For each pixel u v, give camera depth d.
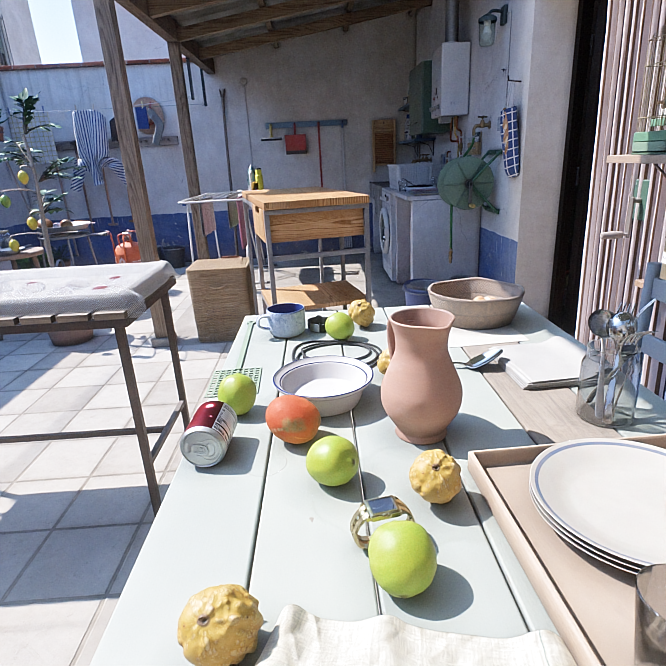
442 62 3.733
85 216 6.044
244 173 5.964
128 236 4.683
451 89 3.797
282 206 2.218
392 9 4.764
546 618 0.460
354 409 0.859
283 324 1.196
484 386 0.919
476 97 3.656
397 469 0.689
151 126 5.741
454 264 3.833
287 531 0.585
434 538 0.562
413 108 4.589
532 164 2.907
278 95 5.698
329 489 0.655
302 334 1.242
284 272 5.420
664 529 0.527
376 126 5.827
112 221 5.993
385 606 0.481
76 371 3.026
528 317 1.281
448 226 3.733
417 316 0.757
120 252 4.626
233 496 0.651
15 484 1.952
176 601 0.498
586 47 2.677
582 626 0.441
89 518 1.740
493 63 3.276
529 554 0.496
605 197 1.956
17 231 5.686
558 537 0.543
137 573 0.535
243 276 3.258
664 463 0.618
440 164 4.619
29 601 1.414
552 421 0.790
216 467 0.715
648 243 1.747
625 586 0.479
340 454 0.631
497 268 3.438
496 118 3.283
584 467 0.630
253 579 0.520
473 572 0.514
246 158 5.909
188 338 3.503
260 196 2.588
